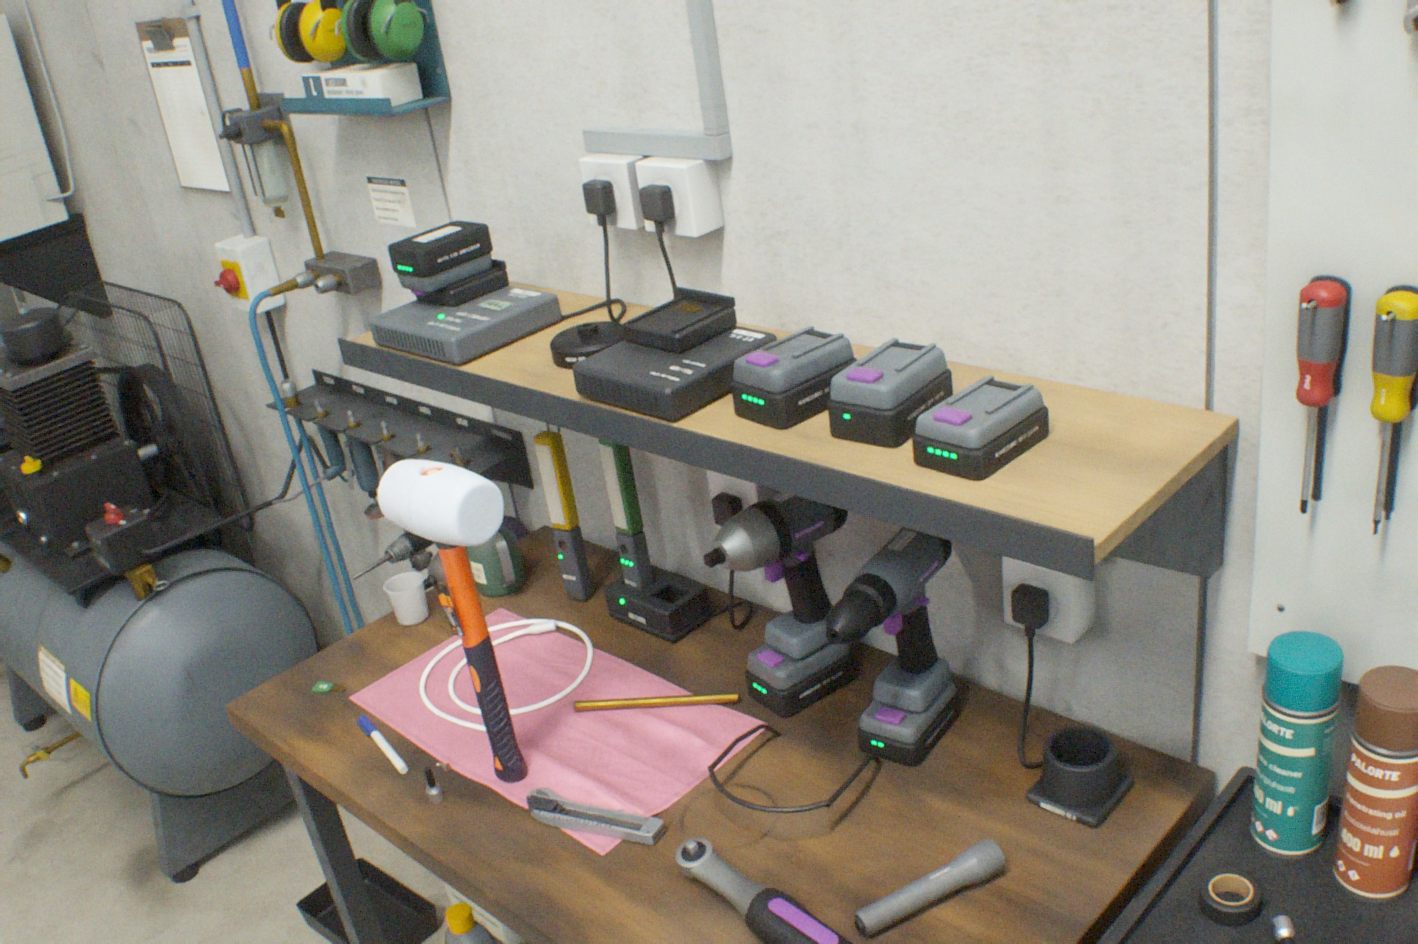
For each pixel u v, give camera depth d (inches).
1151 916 44.27
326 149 81.42
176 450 110.25
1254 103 40.53
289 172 85.99
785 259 57.89
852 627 50.22
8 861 113.25
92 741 99.07
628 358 54.40
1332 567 44.04
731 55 55.07
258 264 91.75
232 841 112.27
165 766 97.74
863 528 61.58
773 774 56.11
